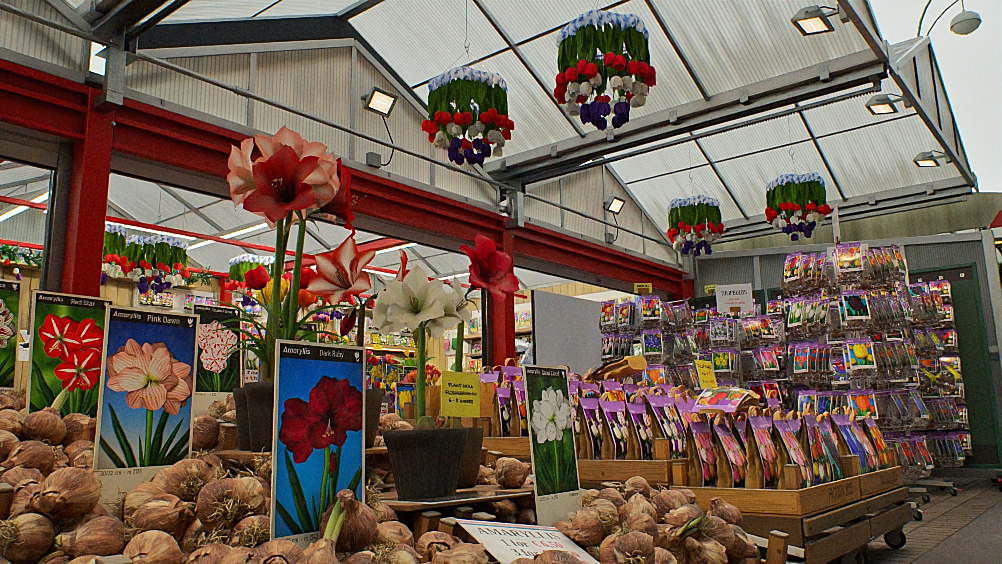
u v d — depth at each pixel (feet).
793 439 9.460
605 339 20.562
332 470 4.578
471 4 16.880
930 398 22.560
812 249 27.233
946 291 22.632
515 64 18.048
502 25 17.157
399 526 4.698
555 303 22.217
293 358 4.462
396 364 20.847
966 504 18.174
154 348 5.441
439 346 36.683
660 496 6.170
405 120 18.596
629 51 12.207
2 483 4.561
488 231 20.582
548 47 17.357
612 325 21.629
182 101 14.025
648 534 5.328
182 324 5.636
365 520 4.302
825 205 20.545
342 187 6.818
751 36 15.743
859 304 16.181
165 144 13.685
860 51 15.354
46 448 5.219
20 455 5.104
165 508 4.452
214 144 14.289
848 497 10.119
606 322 20.532
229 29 15.538
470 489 6.744
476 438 7.006
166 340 5.521
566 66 13.014
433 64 18.731
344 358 4.778
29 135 12.286
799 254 17.185
